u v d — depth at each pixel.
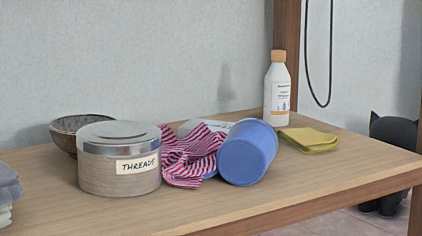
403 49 1.986
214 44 1.621
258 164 1.179
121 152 1.123
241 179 1.194
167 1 1.529
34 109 1.412
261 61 1.708
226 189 1.187
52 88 1.424
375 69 1.937
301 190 1.186
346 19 1.835
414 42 2.007
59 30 1.406
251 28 1.670
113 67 1.492
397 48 1.970
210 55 1.622
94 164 1.137
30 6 1.360
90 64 1.460
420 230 1.388
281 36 1.641
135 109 1.543
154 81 1.555
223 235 1.101
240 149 1.180
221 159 1.193
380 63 1.943
